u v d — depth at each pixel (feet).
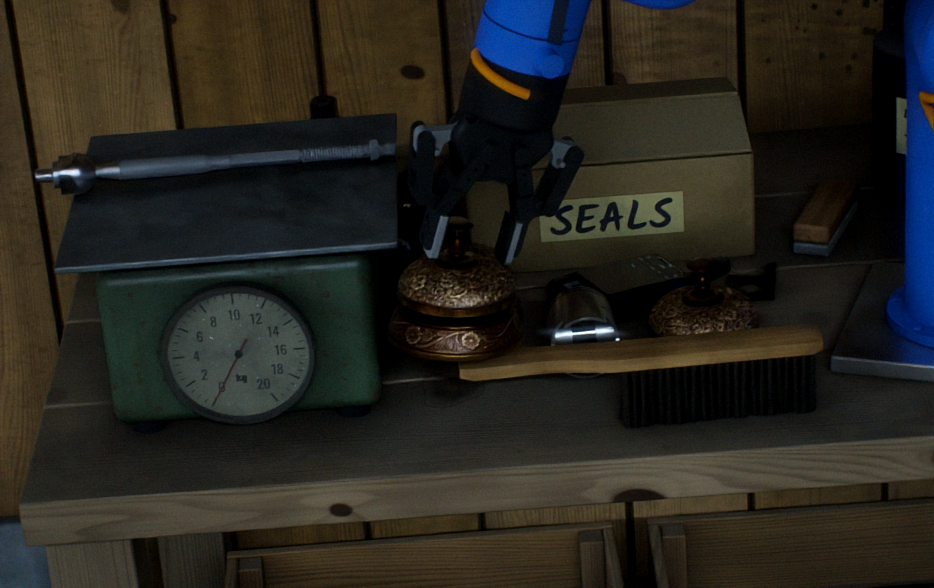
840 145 8.108
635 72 8.236
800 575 8.255
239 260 6.478
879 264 7.184
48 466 6.575
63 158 6.727
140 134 7.119
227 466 6.506
